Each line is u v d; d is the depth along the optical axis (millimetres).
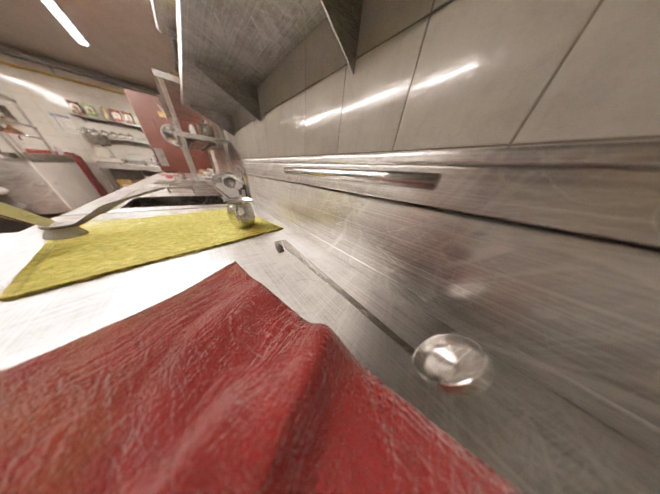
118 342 120
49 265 191
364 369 116
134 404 90
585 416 104
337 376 105
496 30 204
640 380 87
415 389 110
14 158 1960
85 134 2758
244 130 1021
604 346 92
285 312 156
